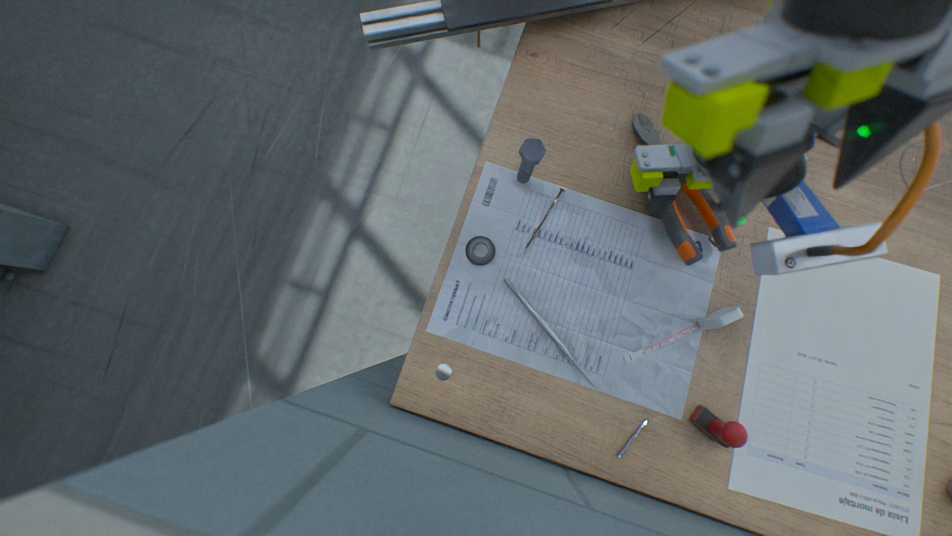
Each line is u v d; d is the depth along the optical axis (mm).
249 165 1425
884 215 513
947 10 149
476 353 467
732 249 499
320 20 1529
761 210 509
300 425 311
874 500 455
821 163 522
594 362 470
